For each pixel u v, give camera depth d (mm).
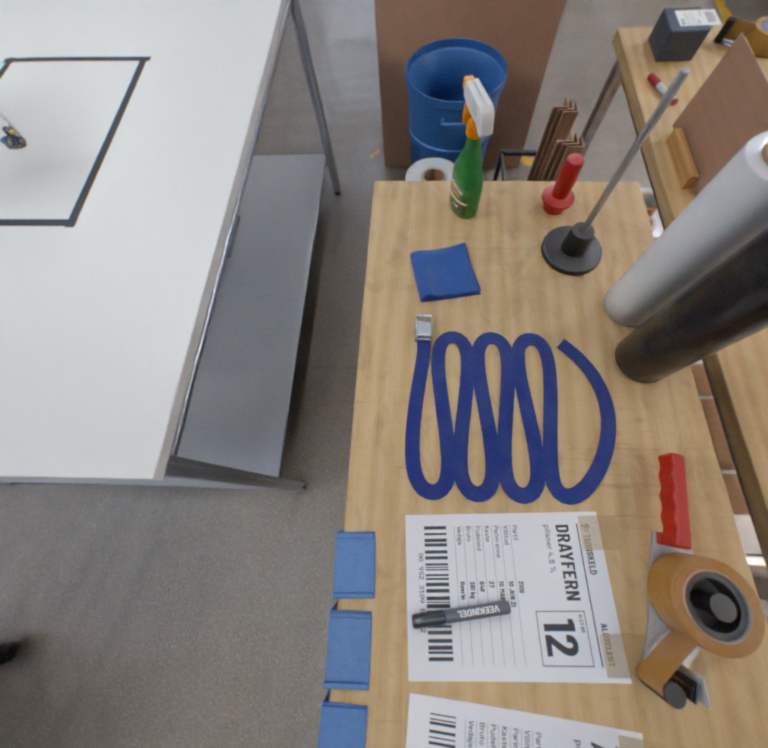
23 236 763
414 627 481
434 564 520
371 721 459
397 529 540
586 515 537
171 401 615
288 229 1621
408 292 691
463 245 714
